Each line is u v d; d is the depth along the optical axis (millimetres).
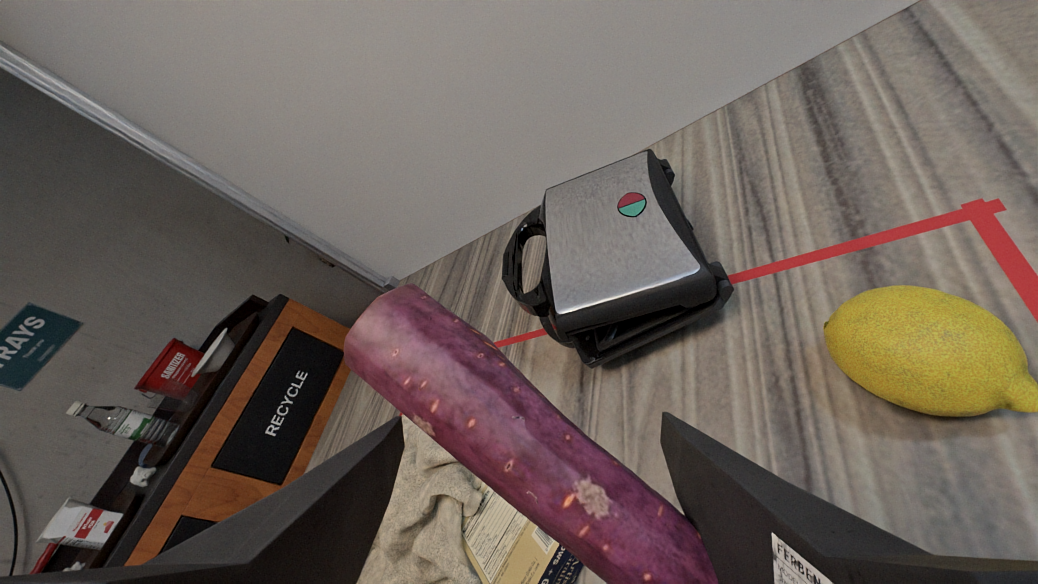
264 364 1103
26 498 1098
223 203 1627
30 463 1119
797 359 334
